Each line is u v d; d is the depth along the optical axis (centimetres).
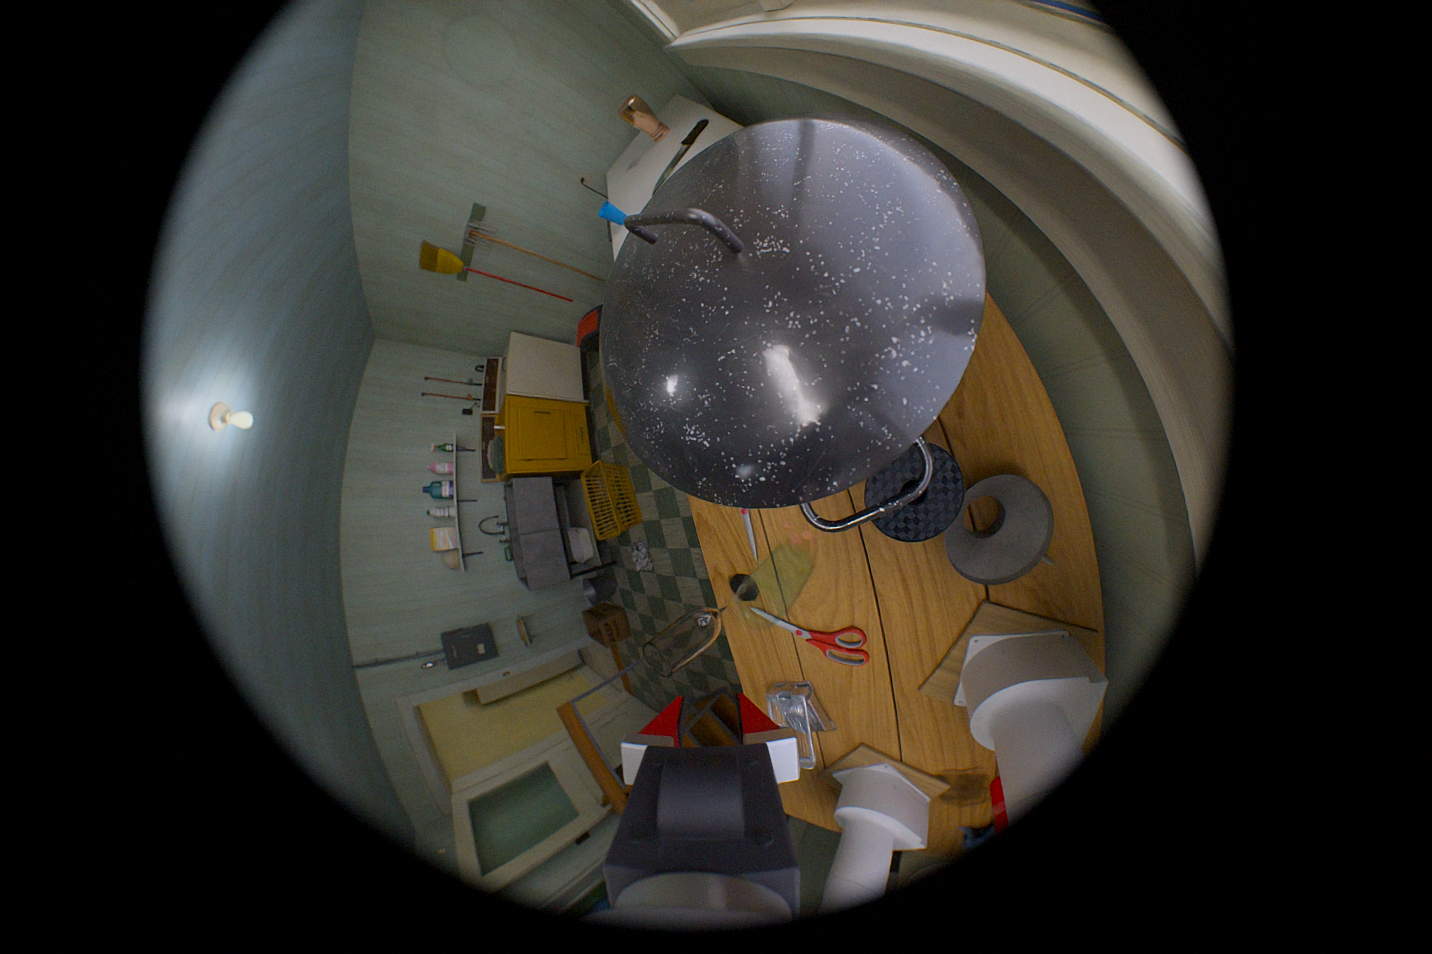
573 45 54.5
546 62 57.5
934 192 7.8
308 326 52.6
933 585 17.8
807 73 21.5
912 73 8.3
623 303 22.3
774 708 24.3
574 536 209.1
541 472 186.9
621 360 21.8
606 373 24.5
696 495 17.2
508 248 145.0
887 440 9.6
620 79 75.6
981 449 18.0
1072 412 10.4
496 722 99.6
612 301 24.8
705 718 83.1
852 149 10.1
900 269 8.7
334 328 77.2
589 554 189.6
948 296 7.8
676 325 16.4
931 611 16.7
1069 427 11.1
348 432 103.8
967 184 14.3
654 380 18.2
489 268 151.9
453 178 86.4
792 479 12.3
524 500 168.2
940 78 6.7
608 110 89.2
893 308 9.0
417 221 94.2
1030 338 15.3
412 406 160.6
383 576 85.1
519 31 40.7
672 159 70.1
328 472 72.8
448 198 94.4
